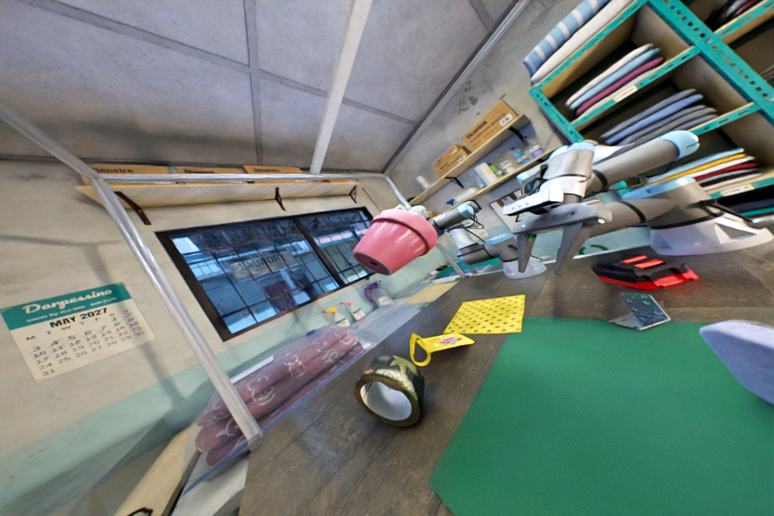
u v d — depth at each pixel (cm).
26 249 79.0
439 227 59.1
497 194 167.2
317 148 62.8
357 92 127.1
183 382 84.0
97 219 93.8
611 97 84.8
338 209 180.5
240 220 128.7
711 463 13.2
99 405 71.3
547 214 32.0
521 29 116.3
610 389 20.2
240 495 37.6
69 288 80.0
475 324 45.6
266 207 142.8
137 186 91.7
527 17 112.7
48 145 33.7
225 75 90.9
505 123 125.3
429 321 59.3
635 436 16.0
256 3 73.9
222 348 95.4
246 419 37.1
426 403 28.8
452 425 23.8
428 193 202.5
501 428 20.9
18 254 77.4
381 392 31.5
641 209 39.1
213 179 55.9
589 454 16.1
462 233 74.7
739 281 26.9
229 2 71.1
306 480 24.7
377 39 102.3
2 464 58.5
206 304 101.4
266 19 79.0
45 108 77.8
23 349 68.6
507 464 17.7
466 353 36.5
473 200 183.6
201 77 88.1
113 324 81.4
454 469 19.0
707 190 82.7
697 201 35.2
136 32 68.9
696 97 73.6
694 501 12.1
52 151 34.5
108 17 64.0
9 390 64.1
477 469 18.2
